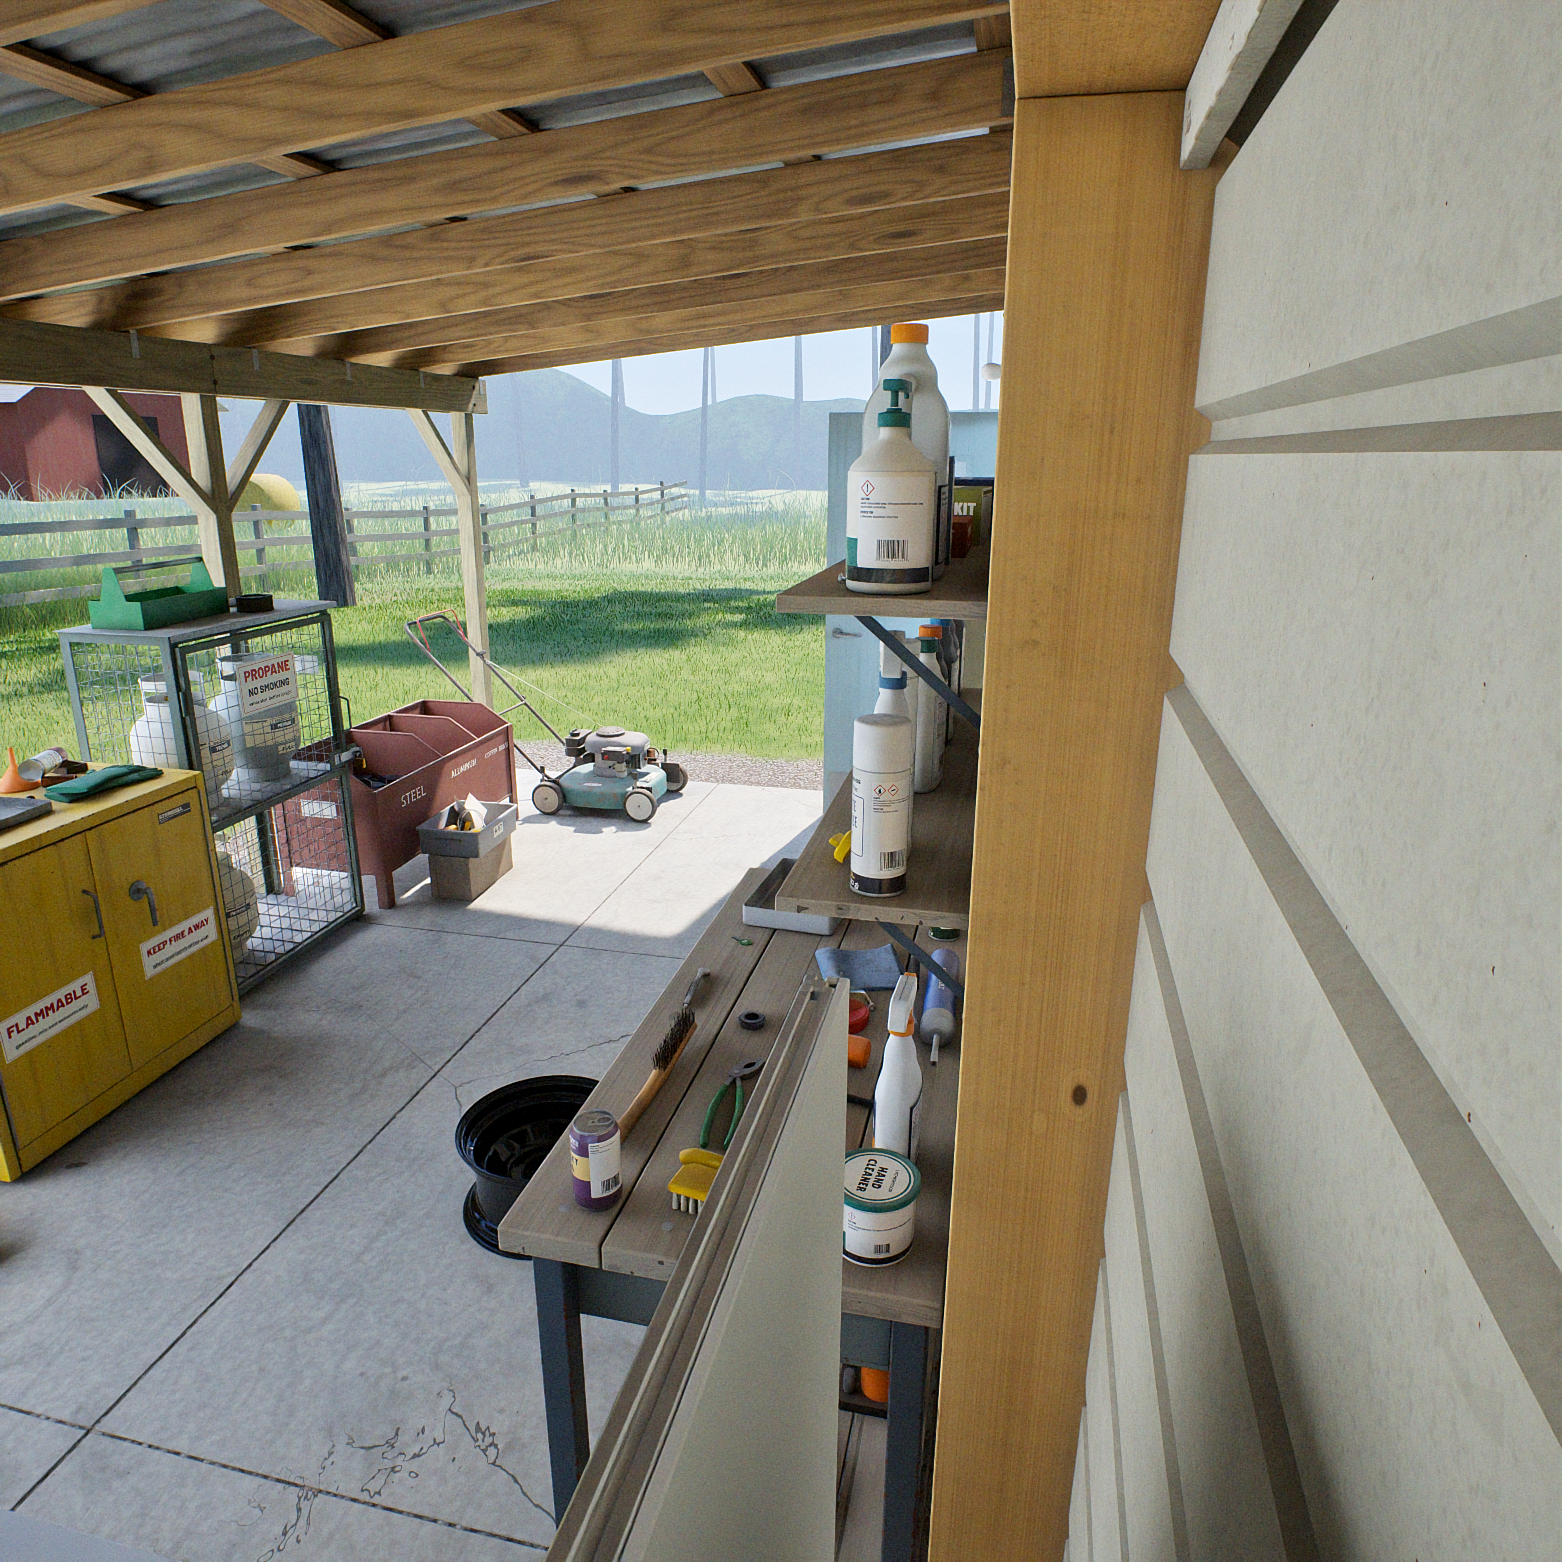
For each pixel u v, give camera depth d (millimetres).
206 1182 2770
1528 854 235
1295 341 487
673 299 4294
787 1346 484
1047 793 927
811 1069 513
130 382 3600
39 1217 2629
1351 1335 322
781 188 2957
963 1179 1055
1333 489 410
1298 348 481
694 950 2143
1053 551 870
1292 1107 407
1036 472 855
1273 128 563
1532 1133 223
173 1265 2480
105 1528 1854
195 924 3306
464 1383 2173
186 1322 2315
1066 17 638
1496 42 277
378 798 4329
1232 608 599
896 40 2220
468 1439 2046
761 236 3578
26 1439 2022
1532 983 229
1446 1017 272
